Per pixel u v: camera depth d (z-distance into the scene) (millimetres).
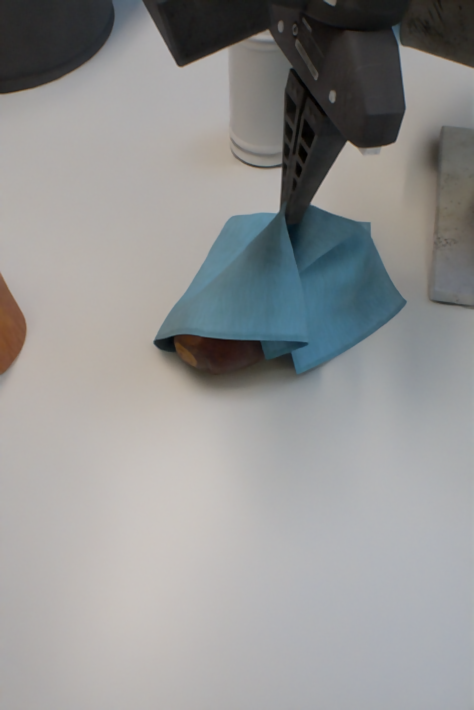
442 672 376
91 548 417
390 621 391
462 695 369
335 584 403
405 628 389
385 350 494
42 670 379
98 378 484
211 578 406
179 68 686
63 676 377
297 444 454
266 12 279
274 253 418
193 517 427
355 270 482
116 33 721
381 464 445
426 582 403
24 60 643
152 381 482
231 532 421
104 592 402
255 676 376
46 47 644
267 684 374
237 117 570
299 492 435
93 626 392
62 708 369
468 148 595
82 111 650
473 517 424
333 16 303
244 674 377
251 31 284
